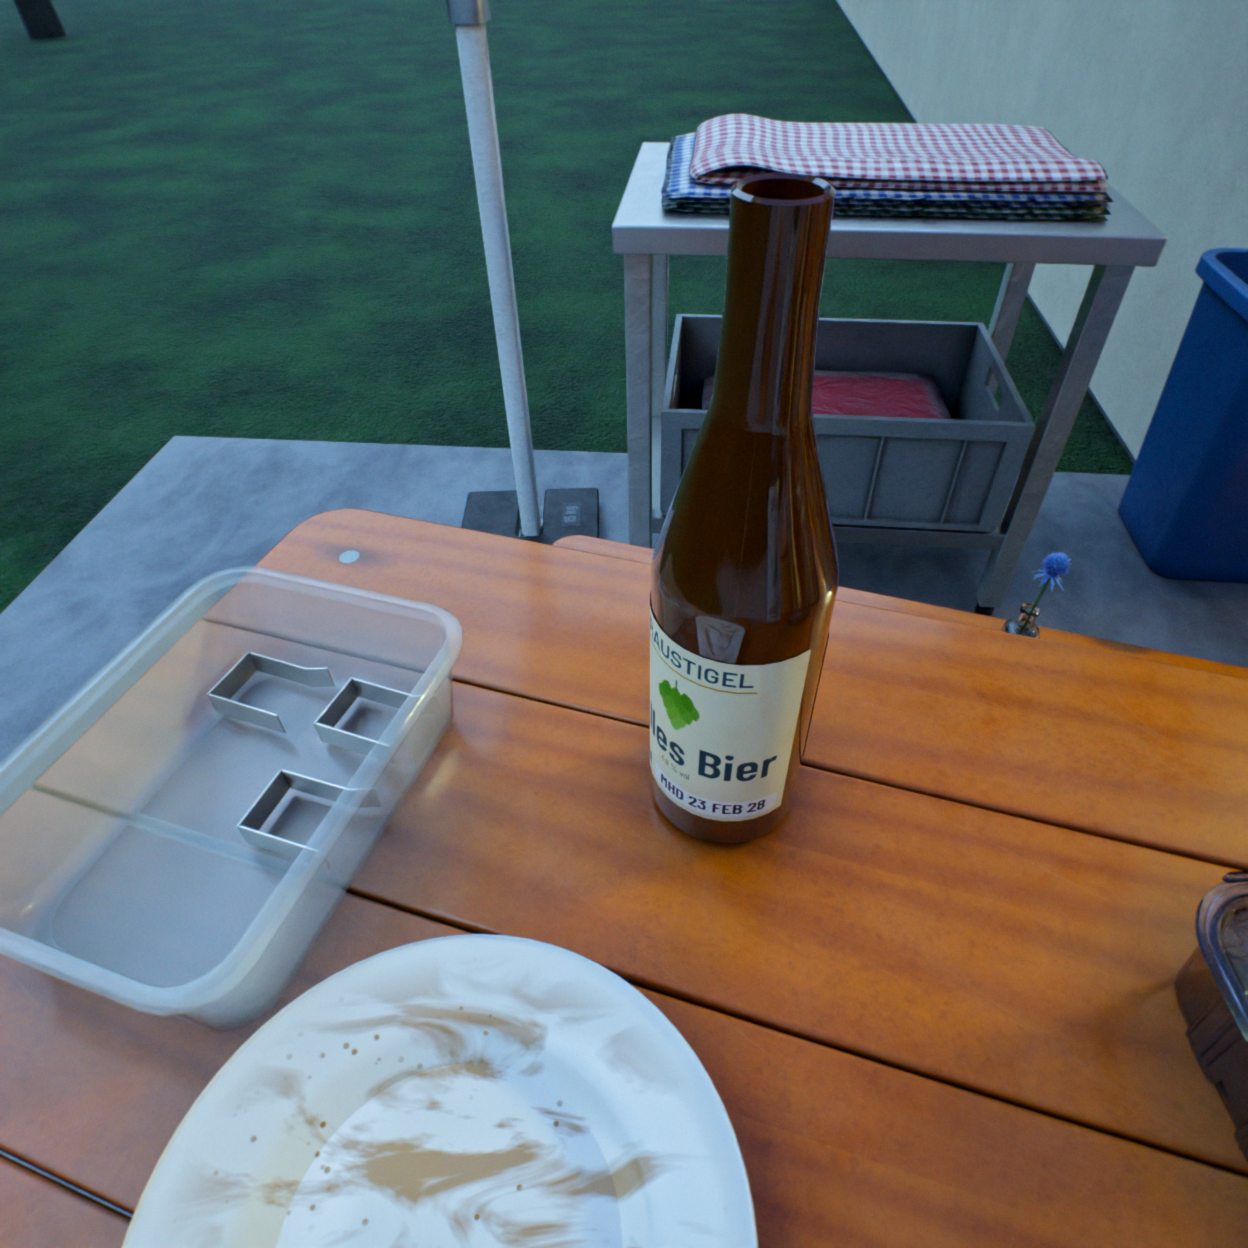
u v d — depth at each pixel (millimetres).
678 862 353
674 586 272
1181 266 1820
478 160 1246
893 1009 306
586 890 344
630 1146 263
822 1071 291
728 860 353
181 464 2045
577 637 456
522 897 342
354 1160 269
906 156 1207
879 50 5819
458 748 400
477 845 361
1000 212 1101
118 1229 259
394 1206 259
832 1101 283
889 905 336
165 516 1881
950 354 1613
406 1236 253
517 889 345
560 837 363
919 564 1700
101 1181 269
